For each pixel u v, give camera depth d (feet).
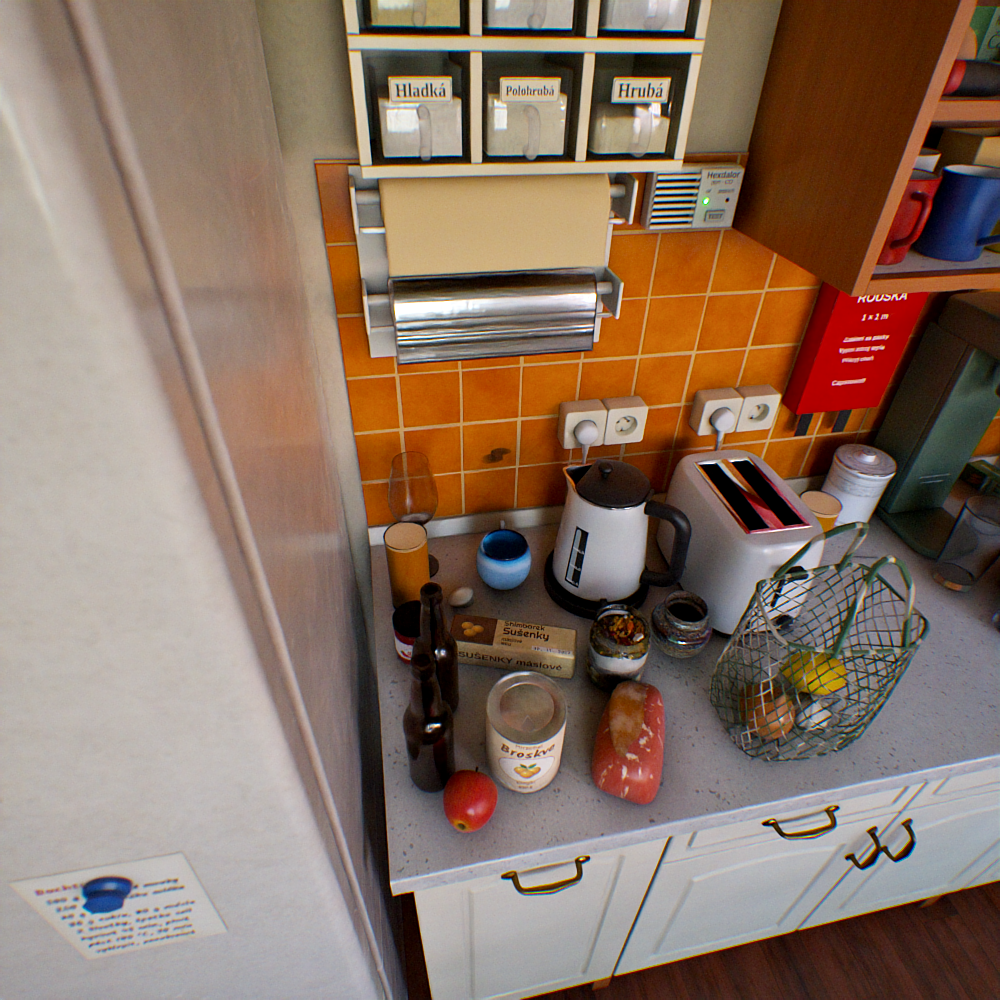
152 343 0.757
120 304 0.693
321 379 3.144
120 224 0.699
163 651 1.003
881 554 3.796
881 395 3.732
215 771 1.231
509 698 2.533
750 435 3.923
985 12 2.440
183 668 1.035
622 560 3.170
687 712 2.921
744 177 2.919
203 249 1.044
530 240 2.636
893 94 2.072
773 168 2.709
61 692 1.013
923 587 3.585
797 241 2.609
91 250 0.649
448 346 2.874
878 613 3.423
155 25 0.913
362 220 2.692
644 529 3.167
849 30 2.222
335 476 3.065
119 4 0.773
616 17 2.032
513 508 3.907
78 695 1.025
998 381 3.462
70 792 1.180
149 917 1.546
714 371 3.570
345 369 3.119
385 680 3.027
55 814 1.213
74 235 0.632
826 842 3.235
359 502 3.661
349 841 2.075
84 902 1.438
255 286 1.482
